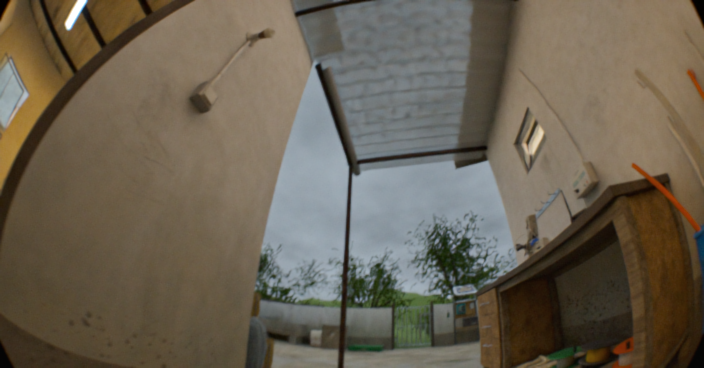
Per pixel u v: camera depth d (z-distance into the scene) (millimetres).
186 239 598
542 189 1566
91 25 1312
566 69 1003
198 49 650
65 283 185
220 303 687
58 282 166
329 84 2123
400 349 4906
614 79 594
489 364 1260
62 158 221
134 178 434
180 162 604
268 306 6269
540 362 873
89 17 1210
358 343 5263
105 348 223
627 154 605
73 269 218
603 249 765
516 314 1258
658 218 298
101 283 285
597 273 812
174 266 530
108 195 350
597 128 834
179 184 596
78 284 220
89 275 257
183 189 611
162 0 1628
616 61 534
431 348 4542
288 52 1453
